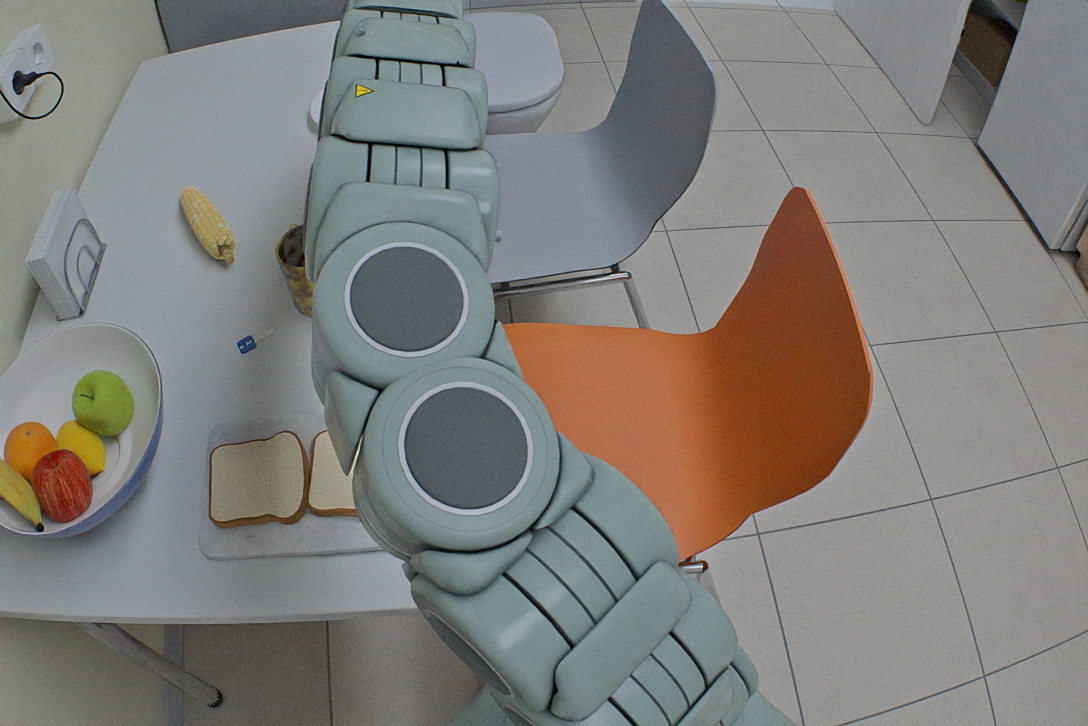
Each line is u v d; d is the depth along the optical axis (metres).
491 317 0.397
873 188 2.204
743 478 1.060
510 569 0.367
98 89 1.199
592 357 1.246
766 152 2.287
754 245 2.038
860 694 1.327
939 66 2.225
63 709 0.876
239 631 1.414
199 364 0.901
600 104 2.420
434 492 0.353
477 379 0.380
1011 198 2.224
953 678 1.325
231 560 0.751
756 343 1.105
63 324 0.944
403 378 0.370
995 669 1.324
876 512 1.566
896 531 1.536
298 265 0.942
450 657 1.400
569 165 1.540
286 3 1.522
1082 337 1.863
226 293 0.969
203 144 1.171
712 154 2.271
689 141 1.242
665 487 1.116
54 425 0.817
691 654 0.407
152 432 0.731
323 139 0.425
